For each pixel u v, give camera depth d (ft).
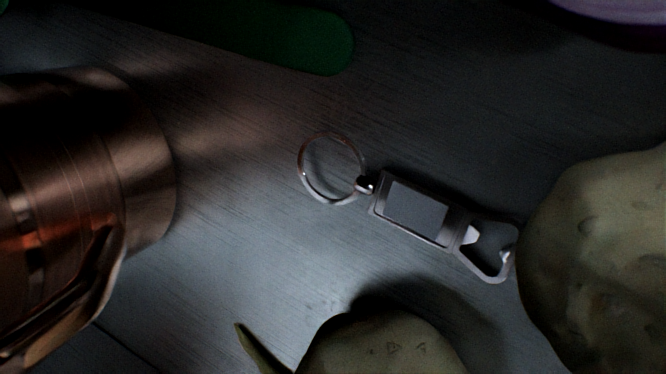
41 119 0.782
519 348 0.760
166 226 0.989
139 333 1.169
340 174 0.805
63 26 0.977
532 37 0.625
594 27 0.436
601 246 0.533
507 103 0.662
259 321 0.985
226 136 0.883
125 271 1.123
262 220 0.905
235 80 0.839
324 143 0.801
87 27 0.950
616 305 0.543
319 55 0.730
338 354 0.773
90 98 0.862
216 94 0.865
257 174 0.878
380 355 0.746
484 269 0.740
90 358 1.160
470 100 0.681
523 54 0.636
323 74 0.744
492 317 0.764
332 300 0.890
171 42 0.874
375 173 0.777
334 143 0.793
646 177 0.525
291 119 0.814
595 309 0.559
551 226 0.584
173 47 0.875
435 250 0.772
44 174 0.751
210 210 0.953
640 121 0.602
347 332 0.782
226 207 0.933
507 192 0.697
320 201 0.838
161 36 0.879
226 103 0.862
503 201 0.703
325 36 0.718
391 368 0.737
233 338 1.033
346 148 0.786
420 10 0.674
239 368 1.053
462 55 0.668
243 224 0.928
